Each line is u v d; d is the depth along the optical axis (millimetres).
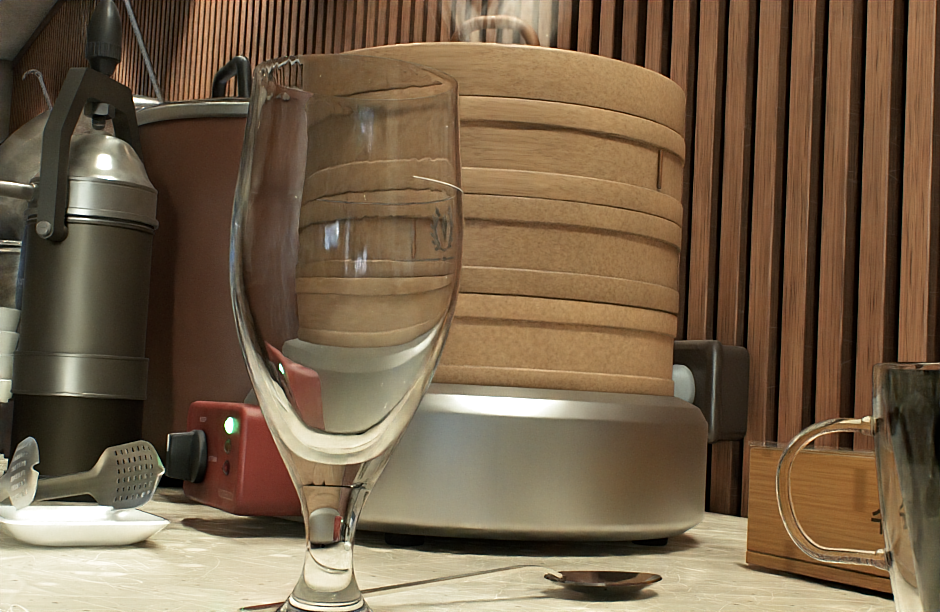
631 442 776
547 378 779
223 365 1064
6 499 894
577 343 788
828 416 1035
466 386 767
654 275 831
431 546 778
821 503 698
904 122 1009
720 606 600
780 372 1089
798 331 1073
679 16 1255
